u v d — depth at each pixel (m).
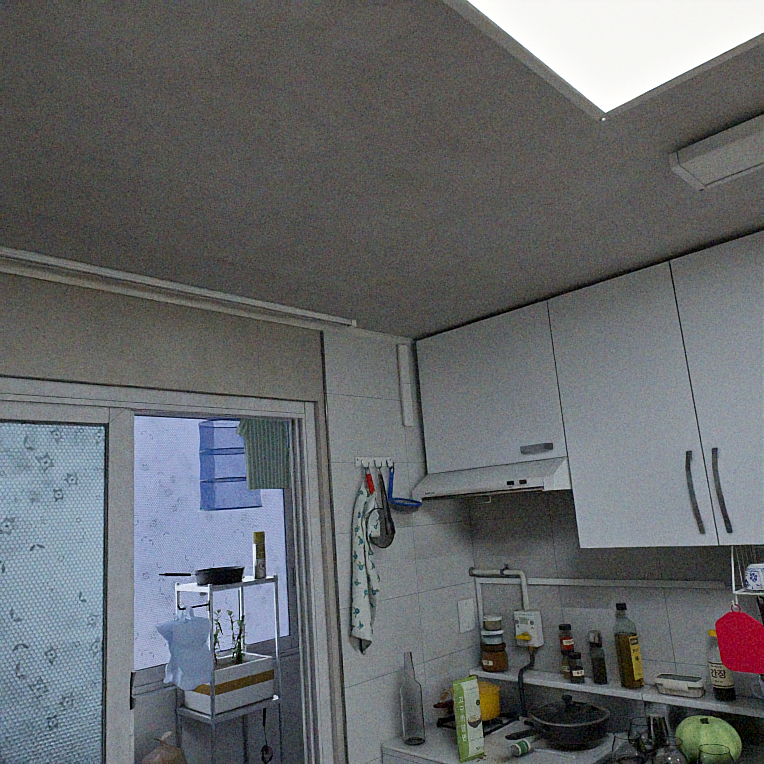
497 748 2.083
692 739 1.773
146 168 1.302
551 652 2.472
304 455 2.270
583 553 2.417
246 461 3.042
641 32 0.944
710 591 2.098
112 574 1.740
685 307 1.949
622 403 2.061
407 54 1.035
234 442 3.626
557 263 2.001
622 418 2.056
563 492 2.497
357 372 2.489
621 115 1.247
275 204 1.491
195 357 2.013
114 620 1.720
